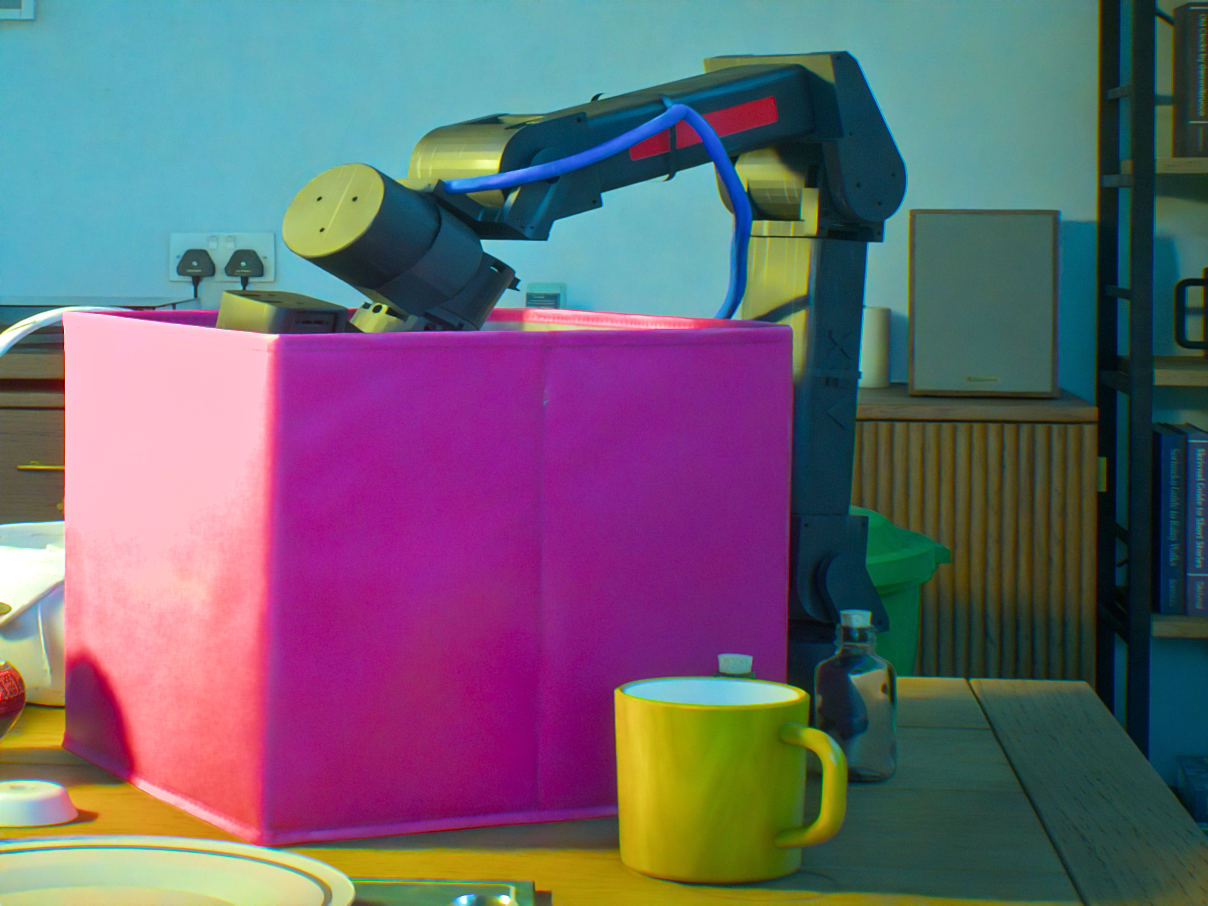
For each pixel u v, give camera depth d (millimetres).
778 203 1671
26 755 1571
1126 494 4124
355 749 1365
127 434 1498
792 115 1632
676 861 1283
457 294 1457
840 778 1264
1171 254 4117
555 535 1408
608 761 1420
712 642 1443
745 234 1584
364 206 1422
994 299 3794
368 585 1366
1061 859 1343
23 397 3833
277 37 4268
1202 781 3868
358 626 1365
